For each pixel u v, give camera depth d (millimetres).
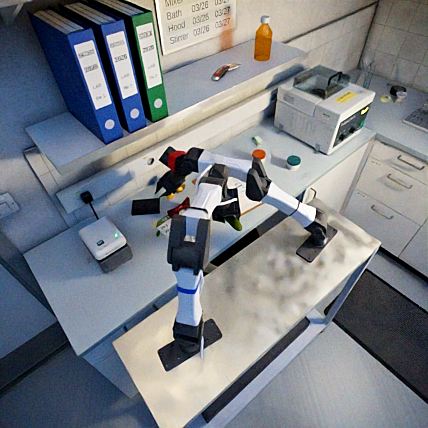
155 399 870
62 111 1042
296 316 1016
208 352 950
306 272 1123
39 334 1684
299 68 1776
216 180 900
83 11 822
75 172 1194
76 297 1118
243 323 1006
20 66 894
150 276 1166
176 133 1423
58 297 1119
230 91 1125
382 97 1933
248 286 1093
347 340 1855
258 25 1402
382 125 1768
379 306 1982
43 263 1217
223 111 1535
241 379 1507
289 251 1185
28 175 1088
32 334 1649
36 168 1083
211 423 1476
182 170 1111
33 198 1149
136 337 986
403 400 1642
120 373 1323
